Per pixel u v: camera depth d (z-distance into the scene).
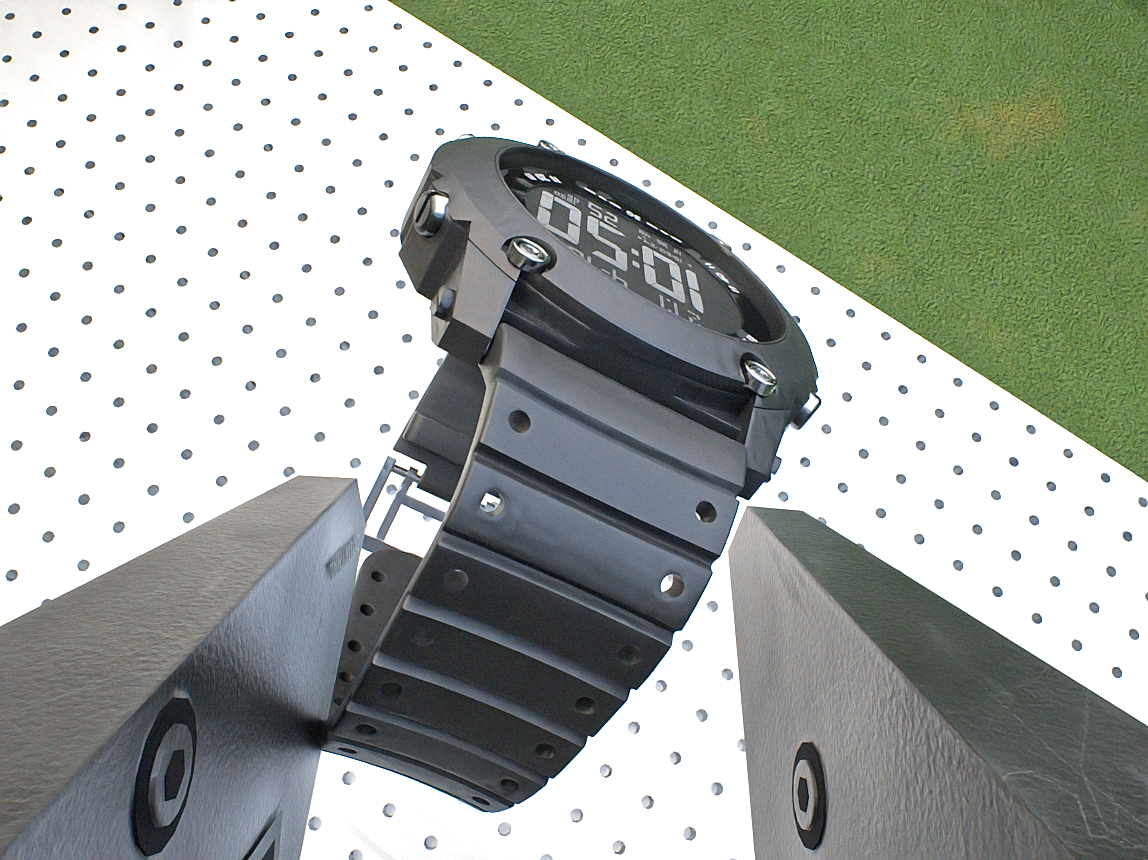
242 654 0.062
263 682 0.068
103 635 0.054
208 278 0.522
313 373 0.506
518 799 0.087
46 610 0.057
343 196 0.548
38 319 0.504
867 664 0.063
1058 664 0.481
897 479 0.521
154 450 0.483
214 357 0.505
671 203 0.565
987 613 0.488
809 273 0.555
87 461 0.478
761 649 0.091
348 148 0.561
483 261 0.082
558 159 0.112
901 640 0.063
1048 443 0.527
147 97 0.562
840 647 0.069
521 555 0.071
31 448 0.478
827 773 0.069
